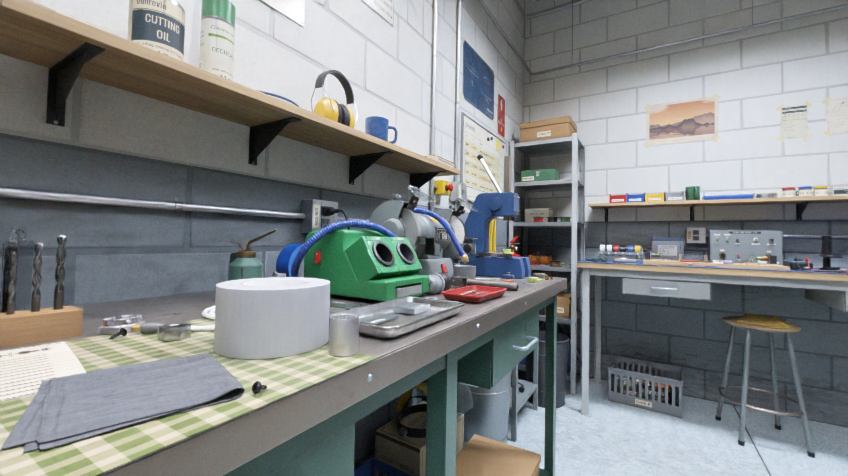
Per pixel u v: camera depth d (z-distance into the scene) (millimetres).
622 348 2692
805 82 2235
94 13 709
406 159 1341
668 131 2591
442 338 547
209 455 257
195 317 597
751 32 2376
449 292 846
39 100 645
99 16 715
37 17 502
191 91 745
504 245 2730
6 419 259
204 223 884
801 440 1944
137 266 769
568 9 2979
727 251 2275
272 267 1044
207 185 891
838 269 1787
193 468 248
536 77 3094
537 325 1173
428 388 641
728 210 2403
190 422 260
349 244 804
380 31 1464
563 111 2971
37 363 362
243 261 813
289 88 1094
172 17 700
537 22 3107
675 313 2533
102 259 720
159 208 789
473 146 2211
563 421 2100
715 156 2450
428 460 636
